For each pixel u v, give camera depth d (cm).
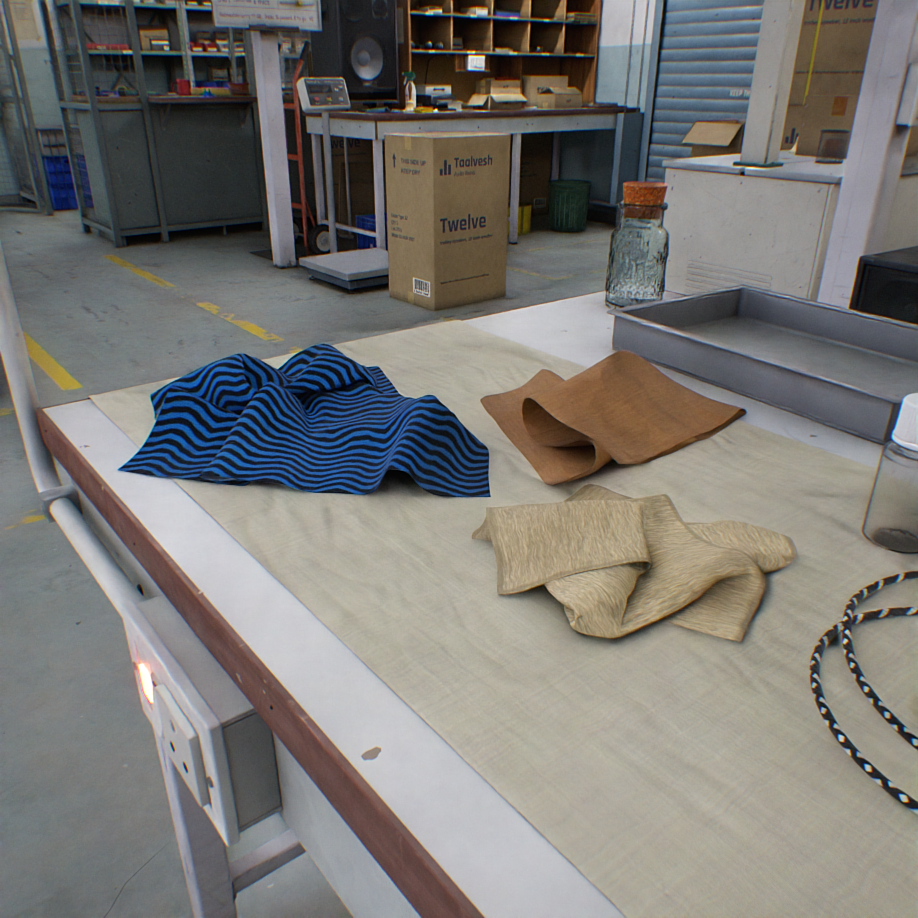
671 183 273.7
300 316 374.3
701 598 41.8
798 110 352.1
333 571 44.6
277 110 432.7
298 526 49.1
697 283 276.1
